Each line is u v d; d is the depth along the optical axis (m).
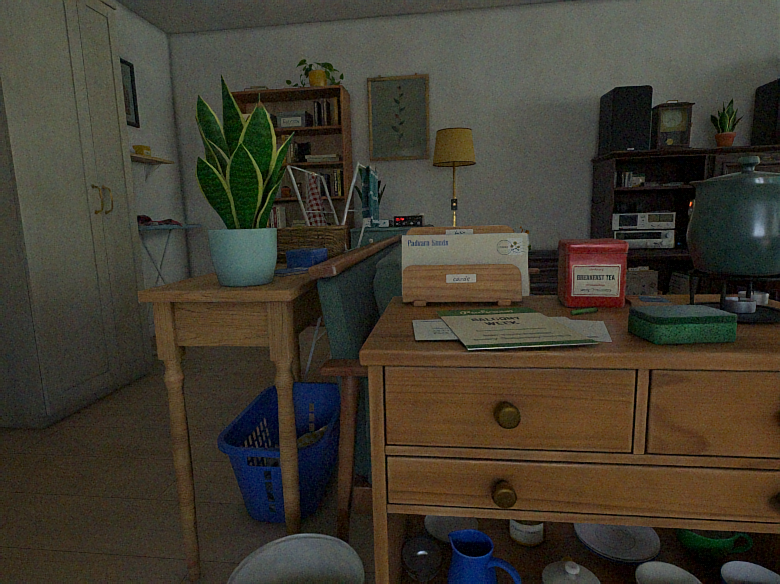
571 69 3.589
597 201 3.574
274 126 3.793
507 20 3.591
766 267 0.589
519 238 0.805
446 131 3.426
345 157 3.622
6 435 2.004
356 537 1.302
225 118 1.017
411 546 0.782
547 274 3.360
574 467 0.536
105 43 2.409
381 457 0.566
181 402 1.093
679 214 3.541
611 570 0.752
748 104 3.477
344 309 1.055
